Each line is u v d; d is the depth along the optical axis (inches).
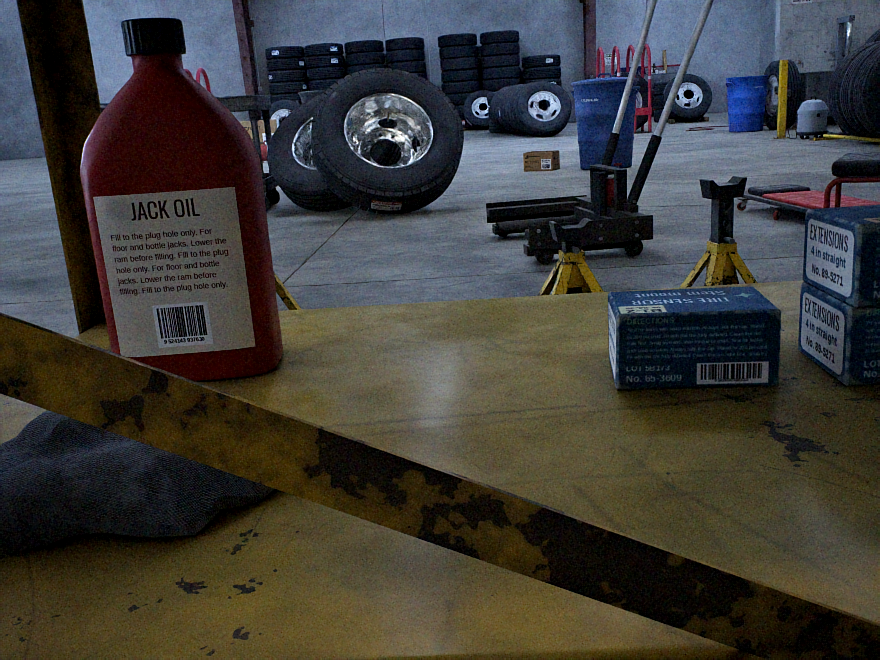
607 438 16.13
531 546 9.35
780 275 119.78
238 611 11.28
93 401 9.01
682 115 676.68
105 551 13.12
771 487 13.74
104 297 20.81
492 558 9.40
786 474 14.16
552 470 14.91
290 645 10.49
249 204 20.53
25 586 12.27
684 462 14.87
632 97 300.88
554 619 10.65
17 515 13.28
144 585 12.08
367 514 9.30
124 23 19.74
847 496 13.27
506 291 121.37
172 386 8.95
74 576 12.45
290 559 12.52
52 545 13.43
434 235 178.32
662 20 865.89
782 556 11.72
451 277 134.29
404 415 18.06
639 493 13.84
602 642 10.14
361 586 11.68
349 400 19.23
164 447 9.14
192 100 19.85
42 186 426.60
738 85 481.29
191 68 889.21
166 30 19.78
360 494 9.23
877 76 315.70
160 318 20.74
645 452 15.39
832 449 14.99
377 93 221.38
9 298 141.06
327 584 11.79
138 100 19.63
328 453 9.11
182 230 20.22
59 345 8.85
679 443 15.68
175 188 19.97
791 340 21.47
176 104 19.67
